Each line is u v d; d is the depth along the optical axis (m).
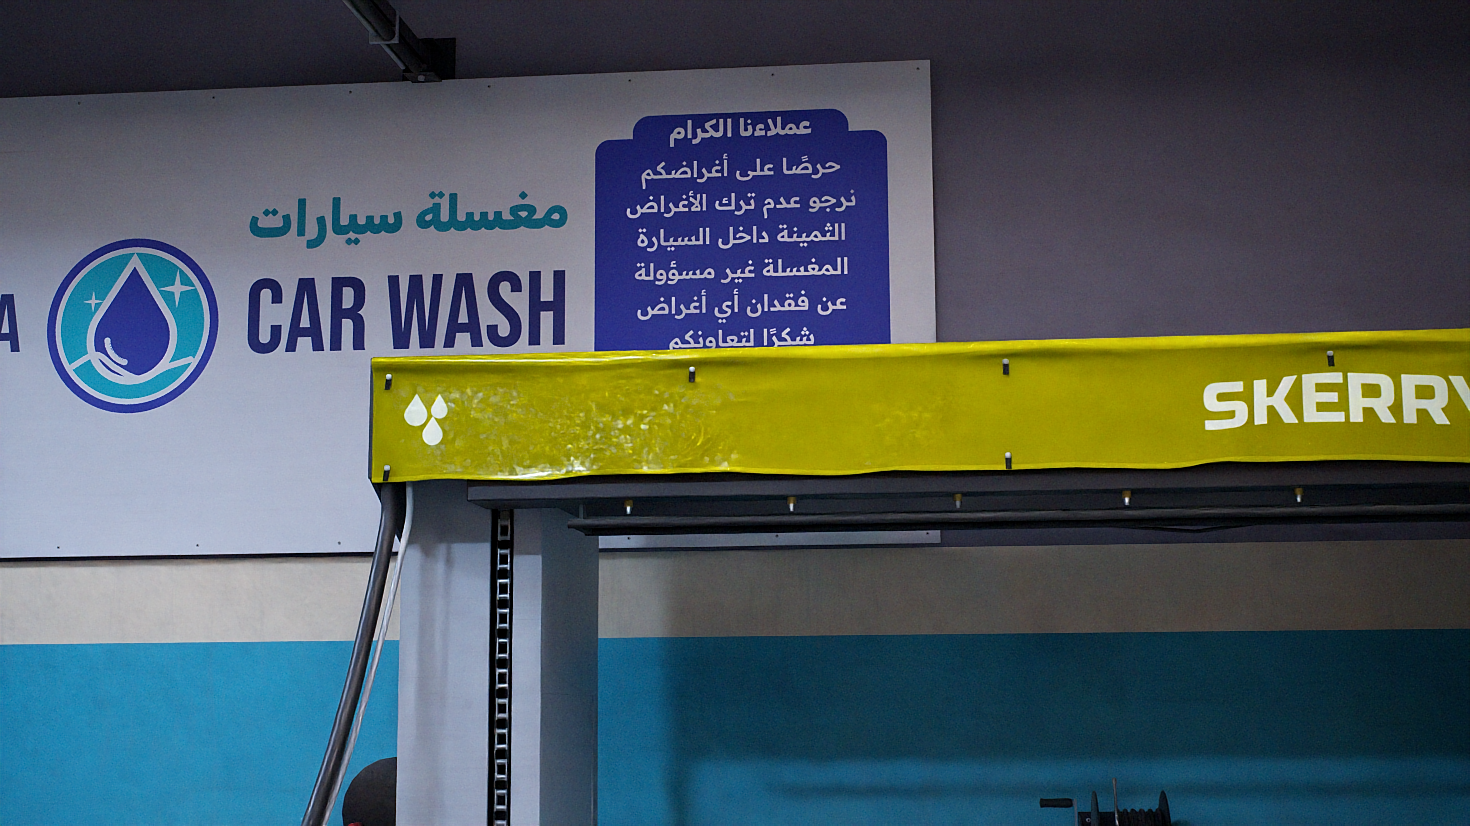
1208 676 5.877
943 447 4.558
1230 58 6.155
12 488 6.326
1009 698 5.930
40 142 6.498
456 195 6.314
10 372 6.387
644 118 6.286
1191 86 6.155
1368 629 5.848
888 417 4.584
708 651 6.049
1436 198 6.020
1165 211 6.104
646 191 6.248
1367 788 5.779
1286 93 6.119
